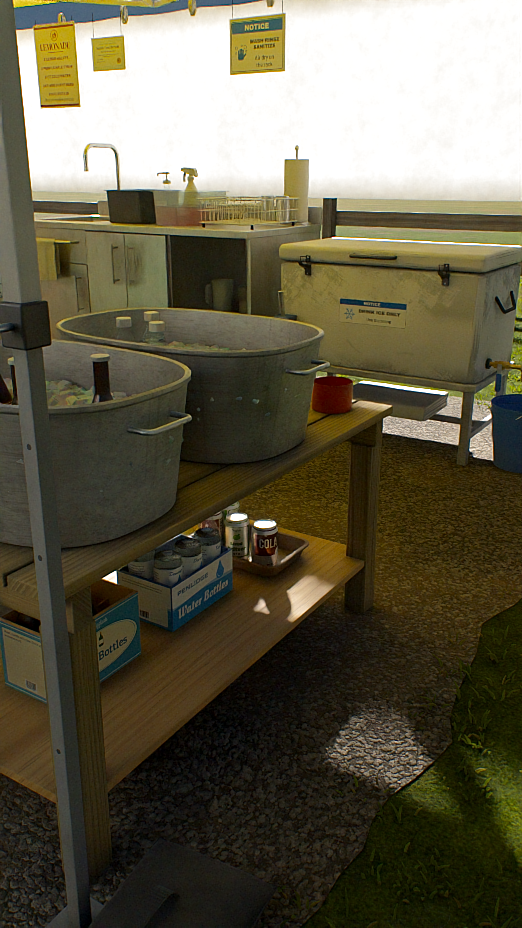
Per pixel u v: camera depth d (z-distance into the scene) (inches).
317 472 124.78
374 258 123.88
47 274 157.66
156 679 63.24
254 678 73.74
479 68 133.64
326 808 58.79
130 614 64.26
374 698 71.03
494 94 133.54
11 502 47.93
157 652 66.79
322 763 63.22
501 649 78.72
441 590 89.51
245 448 62.92
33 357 37.25
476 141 136.91
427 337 124.74
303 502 113.32
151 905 44.66
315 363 64.95
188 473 61.54
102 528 49.21
